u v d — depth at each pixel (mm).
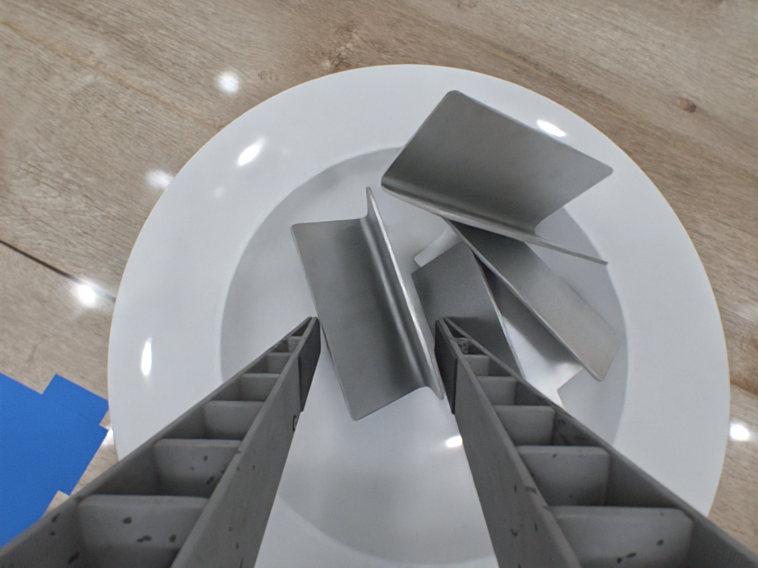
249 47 210
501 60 220
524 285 145
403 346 175
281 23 215
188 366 142
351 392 151
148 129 196
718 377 152
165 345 141
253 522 78
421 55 217
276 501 136
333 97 167
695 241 204
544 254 181
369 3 222
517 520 68
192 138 197
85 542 63
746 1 242
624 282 162
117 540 63
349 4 221
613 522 59
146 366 139
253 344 162
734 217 209
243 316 159
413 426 170
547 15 229
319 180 167
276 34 213
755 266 204
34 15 206
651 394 152
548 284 155
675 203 208
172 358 141
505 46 222
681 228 164
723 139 219
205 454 76
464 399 110
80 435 164
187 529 62
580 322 148
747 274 202
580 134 171
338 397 170
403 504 156
